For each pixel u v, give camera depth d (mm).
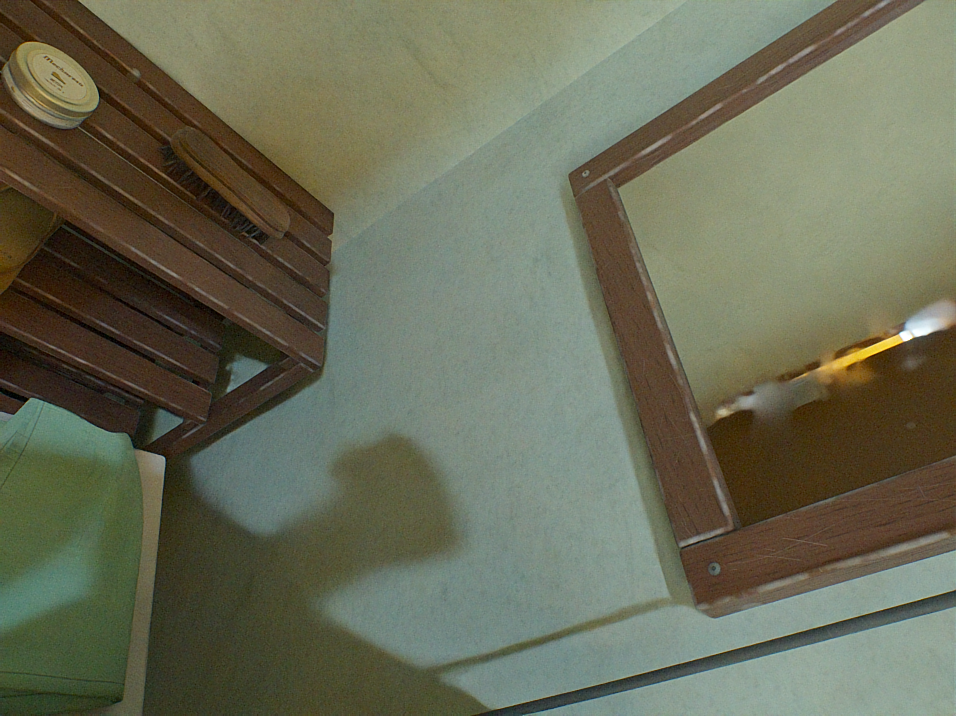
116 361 753
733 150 579
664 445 469
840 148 513
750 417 453
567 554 509
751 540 402
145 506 692
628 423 532
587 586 486
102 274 791
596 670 452
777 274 493
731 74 609
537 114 834
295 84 794
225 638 712
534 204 748
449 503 608
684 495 442
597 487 521
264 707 627
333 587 648
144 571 660
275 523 757
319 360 759
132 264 847
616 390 555
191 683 711
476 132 863
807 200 508
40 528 581
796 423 432
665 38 747
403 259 863
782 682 383
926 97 488
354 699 567
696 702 406
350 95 810
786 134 552
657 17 769
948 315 407
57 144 591
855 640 372
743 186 553
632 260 573
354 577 637
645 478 499
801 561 380
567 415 574
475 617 532
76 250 776
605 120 742
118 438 627
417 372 731
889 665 357
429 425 677
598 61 803
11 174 541
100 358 738
